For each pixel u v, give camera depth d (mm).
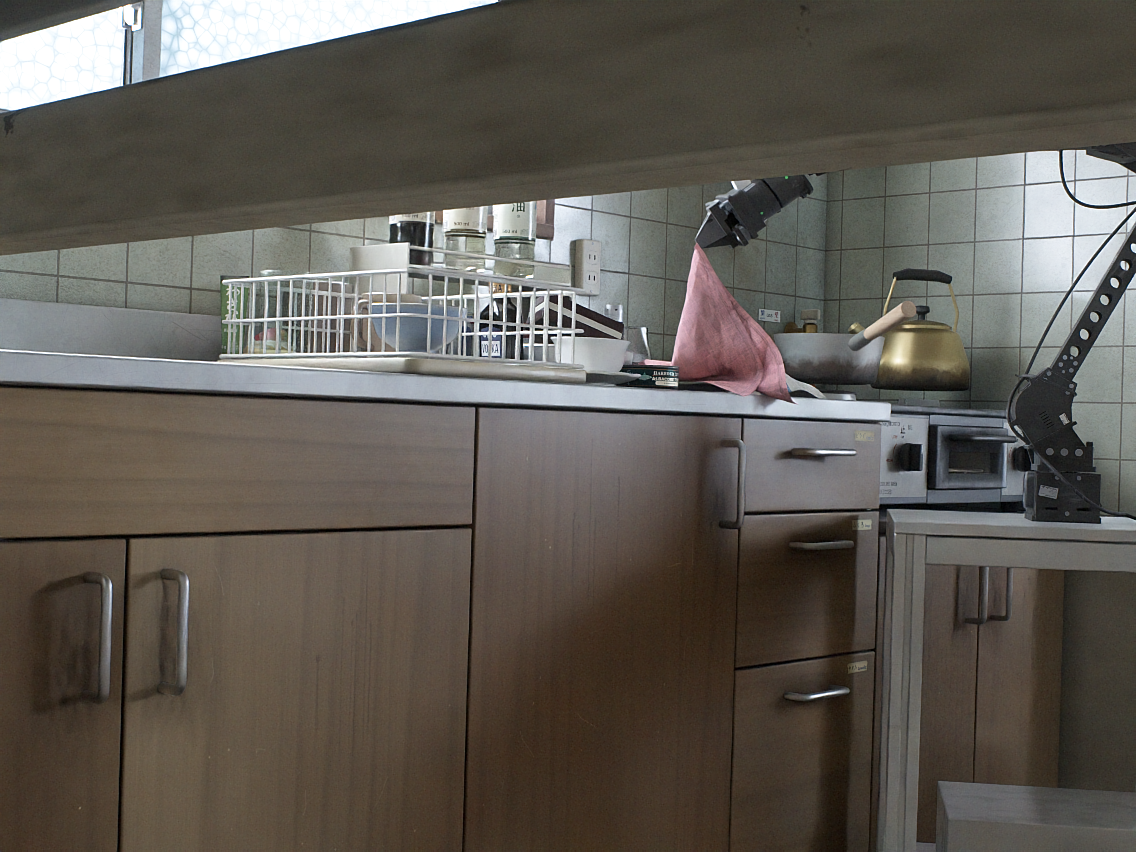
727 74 177
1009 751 2825
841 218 3318
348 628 1761
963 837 2158
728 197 2263
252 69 235
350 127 220
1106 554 2076
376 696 1791
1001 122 155
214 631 1637
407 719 1824
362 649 1776
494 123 201
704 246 2314
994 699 2782
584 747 2037
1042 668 2906
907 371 2913
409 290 2535
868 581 2493
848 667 2456
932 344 2916
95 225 264
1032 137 158
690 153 180
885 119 163
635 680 2104
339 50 222
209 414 1628
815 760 2401
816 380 2712
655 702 2134
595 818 2054
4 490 1470
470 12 205
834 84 167
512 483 1936
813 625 2390
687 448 2171
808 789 2389
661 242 2968
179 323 2213
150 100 253
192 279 2249
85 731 1534
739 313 2302
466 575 1885
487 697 1914
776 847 2335
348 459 1757
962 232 3130
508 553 1934
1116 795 2330
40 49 2194
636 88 185
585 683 2036
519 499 1945
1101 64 148
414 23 213
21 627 1485
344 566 1755
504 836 1938
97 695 1510
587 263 2800
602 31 189
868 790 2505
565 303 2203
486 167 202
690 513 2179
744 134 175
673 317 2997
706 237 2307
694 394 2164
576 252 2802
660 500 2133
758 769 2300
